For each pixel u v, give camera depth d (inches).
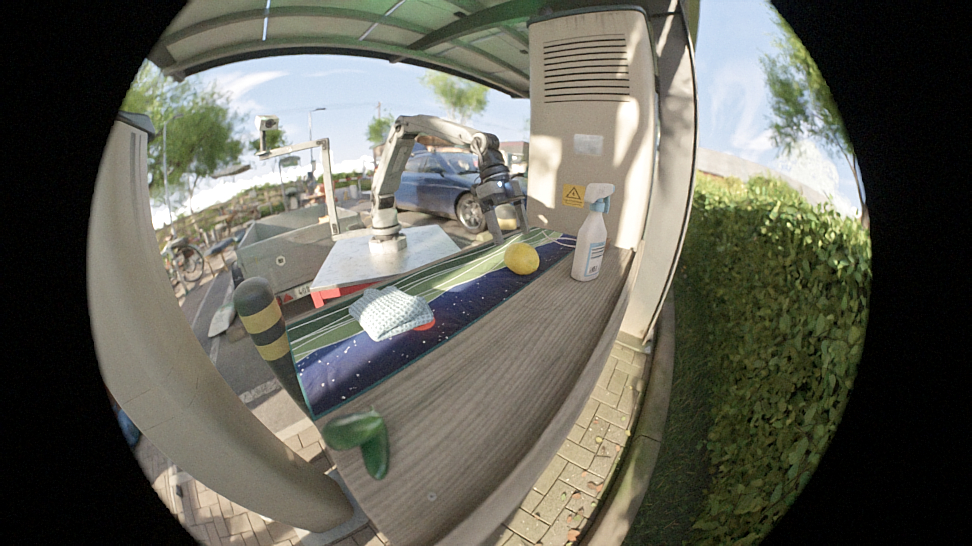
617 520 15.28
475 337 13.44
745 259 32.60
